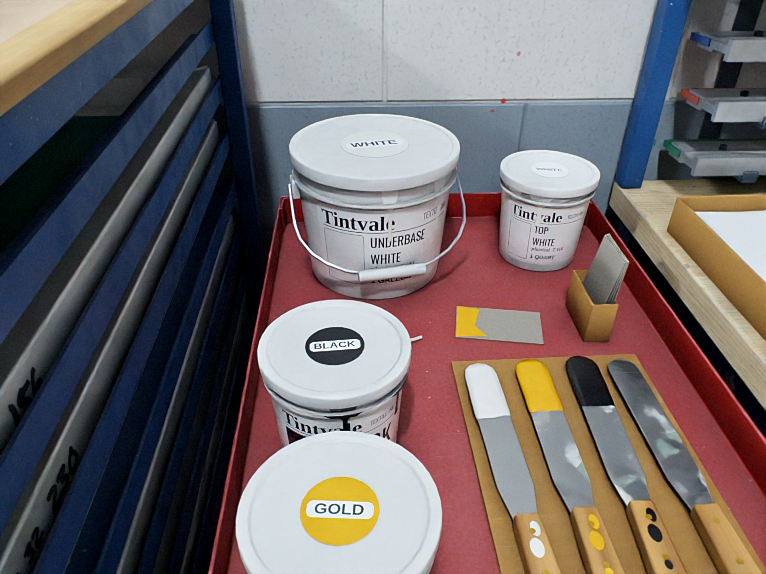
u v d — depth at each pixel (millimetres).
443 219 758
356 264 733
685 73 867
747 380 629
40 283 327
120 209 467
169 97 569
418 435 587
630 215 886
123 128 452
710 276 717
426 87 859
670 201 882
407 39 821
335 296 771
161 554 548
